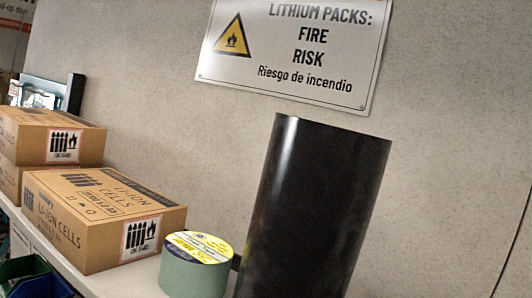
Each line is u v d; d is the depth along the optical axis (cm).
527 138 38.0
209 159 63.7
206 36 63.7
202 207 64.6
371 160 31.2
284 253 32.3
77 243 41.8
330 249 31.7
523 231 38.1
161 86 70.0
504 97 39.5
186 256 42.7
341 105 51.0
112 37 79.2
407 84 46.3
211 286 43.2
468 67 41.9
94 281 41.0
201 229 64.9
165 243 44.9
